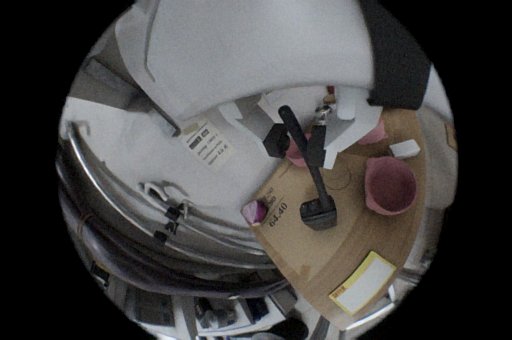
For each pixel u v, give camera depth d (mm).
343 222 159
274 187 356
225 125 296
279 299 344
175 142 237
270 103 344
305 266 144
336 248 134
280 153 63
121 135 139
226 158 323
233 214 392
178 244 214
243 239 464
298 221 230
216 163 311
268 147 61
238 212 401
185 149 256
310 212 135
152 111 173
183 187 276
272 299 342
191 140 258
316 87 446
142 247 196
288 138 68
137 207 197
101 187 84
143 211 210
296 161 306
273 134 59
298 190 290
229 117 52
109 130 108
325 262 127
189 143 257
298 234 207
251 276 536
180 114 59
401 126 125
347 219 156
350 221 149
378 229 95
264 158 394
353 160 221
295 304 334
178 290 119
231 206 378
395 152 118
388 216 91
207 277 365
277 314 226
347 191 192
